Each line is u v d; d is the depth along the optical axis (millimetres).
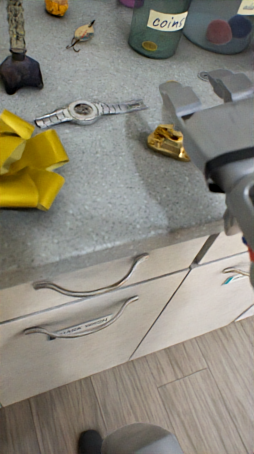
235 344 1315
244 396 1220
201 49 639
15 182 364
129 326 780
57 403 1114
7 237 373
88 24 622
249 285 875
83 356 852
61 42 579
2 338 561
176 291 696
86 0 665
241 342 1323
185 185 455
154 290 640
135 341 924
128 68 571
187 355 1263
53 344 685
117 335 806
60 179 389
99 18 639
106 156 459
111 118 500
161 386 1193
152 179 451
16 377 786
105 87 535
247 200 289
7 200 340
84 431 1086
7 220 384
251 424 1175
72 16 627
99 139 474
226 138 317
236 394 1219
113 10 662
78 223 397
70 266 392
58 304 531
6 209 392
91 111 488
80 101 492
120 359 1047
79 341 734
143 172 455
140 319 766
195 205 440
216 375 1243
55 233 386
